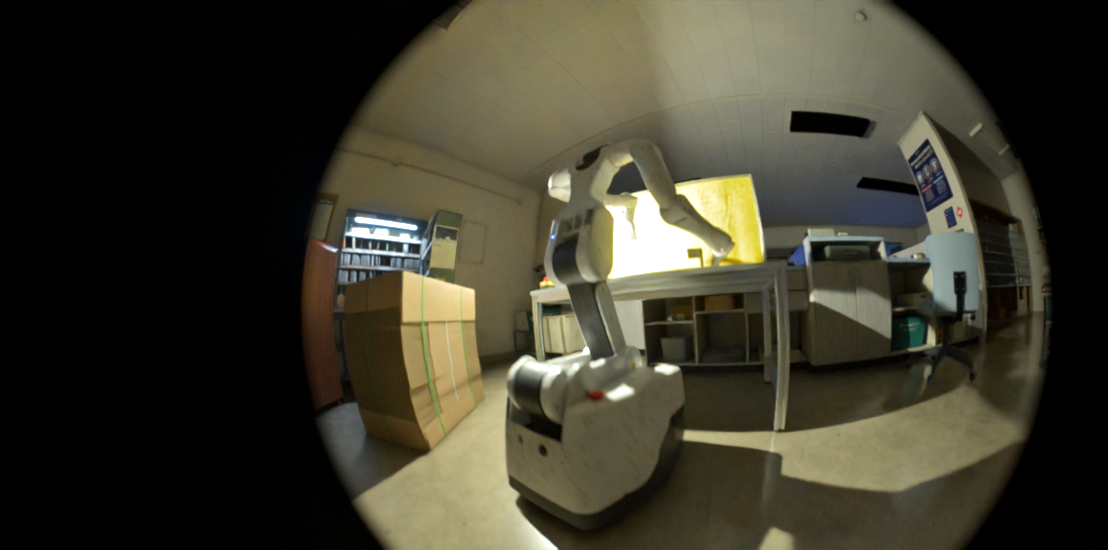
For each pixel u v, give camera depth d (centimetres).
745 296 189.8
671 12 65.3
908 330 129.8
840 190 370.9
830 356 149.6
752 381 168.8
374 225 69.8
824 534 27.5
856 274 141.2
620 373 76.0
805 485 49.8
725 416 114.8
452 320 93.0
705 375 199.7
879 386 103.0
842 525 27.7
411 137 76.0
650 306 232.6
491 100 111.8
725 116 216.9
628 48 105.5
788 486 51.9
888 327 130.8
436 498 24.2
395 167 75.0
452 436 64.4
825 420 87.6
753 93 168.6
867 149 211.2
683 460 77.5
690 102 193.1
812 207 485.3
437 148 127.3
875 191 331.2
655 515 47.3
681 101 191.2
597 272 67.1
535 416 50.5
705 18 71.5
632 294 186.9
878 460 45.5
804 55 92.4
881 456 46.5
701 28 84.1
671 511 49.1
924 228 408.6
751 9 53.2
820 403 107.3
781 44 87.5
